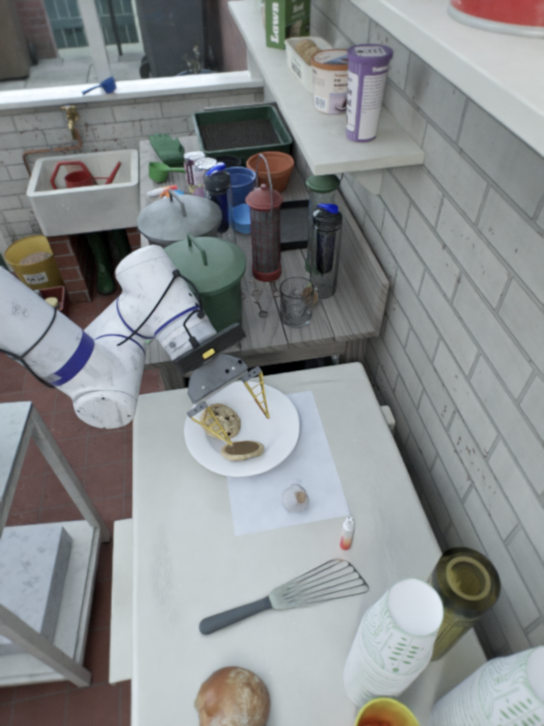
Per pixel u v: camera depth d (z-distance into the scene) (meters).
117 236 2.597
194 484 0.947
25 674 1.352
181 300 0.860
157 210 1.184
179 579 0.828
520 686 0.445
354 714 0.698
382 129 0.942
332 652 0.751
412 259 0.992
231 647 0.758
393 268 1.098
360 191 1.236
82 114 2.317
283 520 0.893
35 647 1.129
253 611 0.779
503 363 0.732
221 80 2.332
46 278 2.584
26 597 1.390
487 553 0.866
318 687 0.721
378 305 1.120
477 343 0.795
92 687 1.457
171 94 2.298
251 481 0.947
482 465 0.837
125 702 1.431
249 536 0.876
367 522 0.888
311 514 0.899
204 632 0.757
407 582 0.498
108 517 1.816
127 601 0.823
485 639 0.922
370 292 1.158
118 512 1.828
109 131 2.392
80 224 2.289
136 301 0.867
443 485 1.006
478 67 0.341
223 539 0.873
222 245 1.086
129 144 2.452
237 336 0.824
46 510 1.840
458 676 0.726
